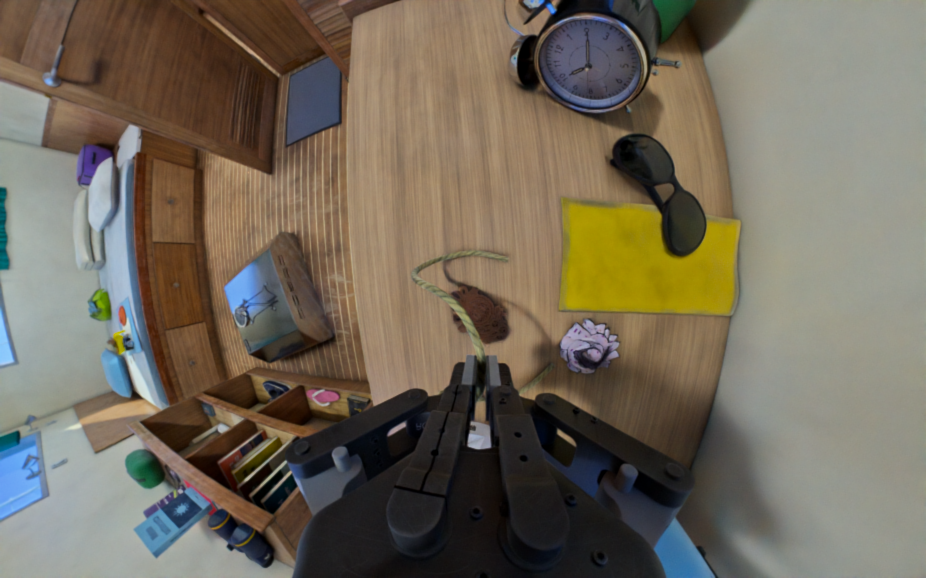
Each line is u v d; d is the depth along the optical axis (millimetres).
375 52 209
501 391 88
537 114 192
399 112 216
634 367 207
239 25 611
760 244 138
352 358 1147
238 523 397
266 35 720
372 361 260
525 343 226
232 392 1096
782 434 103
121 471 481
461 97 203
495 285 224
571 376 221
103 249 888
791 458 89
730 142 148
